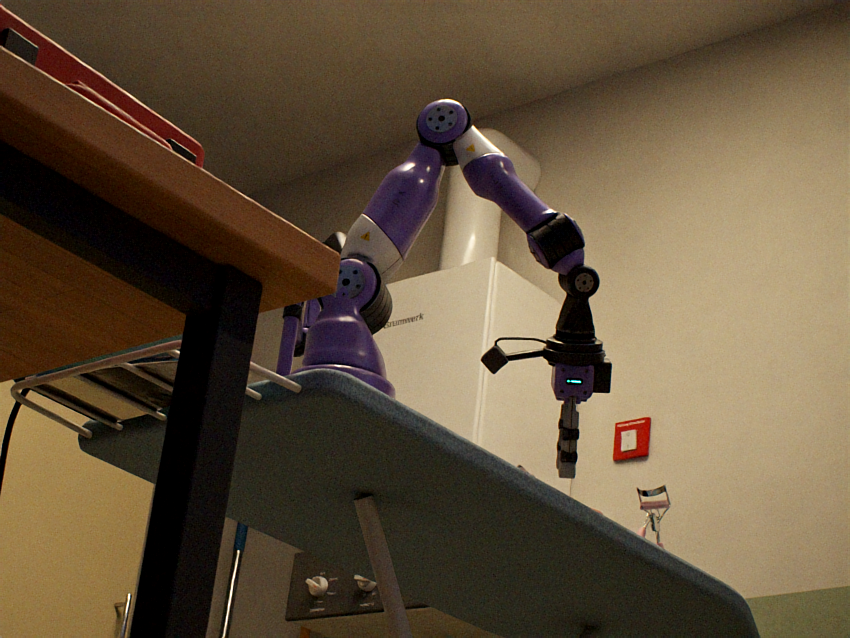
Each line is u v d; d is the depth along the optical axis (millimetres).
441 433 1700
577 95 3963
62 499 3613
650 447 3427
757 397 3291
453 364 3430
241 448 1770
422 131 2010
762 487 3202
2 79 1142
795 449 3182
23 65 1158
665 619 2134
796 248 3361
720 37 3704
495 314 3438
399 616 1835
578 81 3955
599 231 3752
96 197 1250
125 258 1259
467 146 1986
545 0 3686
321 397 1613
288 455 1769
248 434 1729
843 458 3099
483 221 3755
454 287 3513
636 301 3602
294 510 1931
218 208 1269
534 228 1940
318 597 3433
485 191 1974
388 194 1979
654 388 3478
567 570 1997
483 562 2012
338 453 1743
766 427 3249
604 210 3766
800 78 3516
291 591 3493
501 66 3948
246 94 4223
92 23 4026
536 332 3530
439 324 3502
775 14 3592
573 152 3901
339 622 3426
